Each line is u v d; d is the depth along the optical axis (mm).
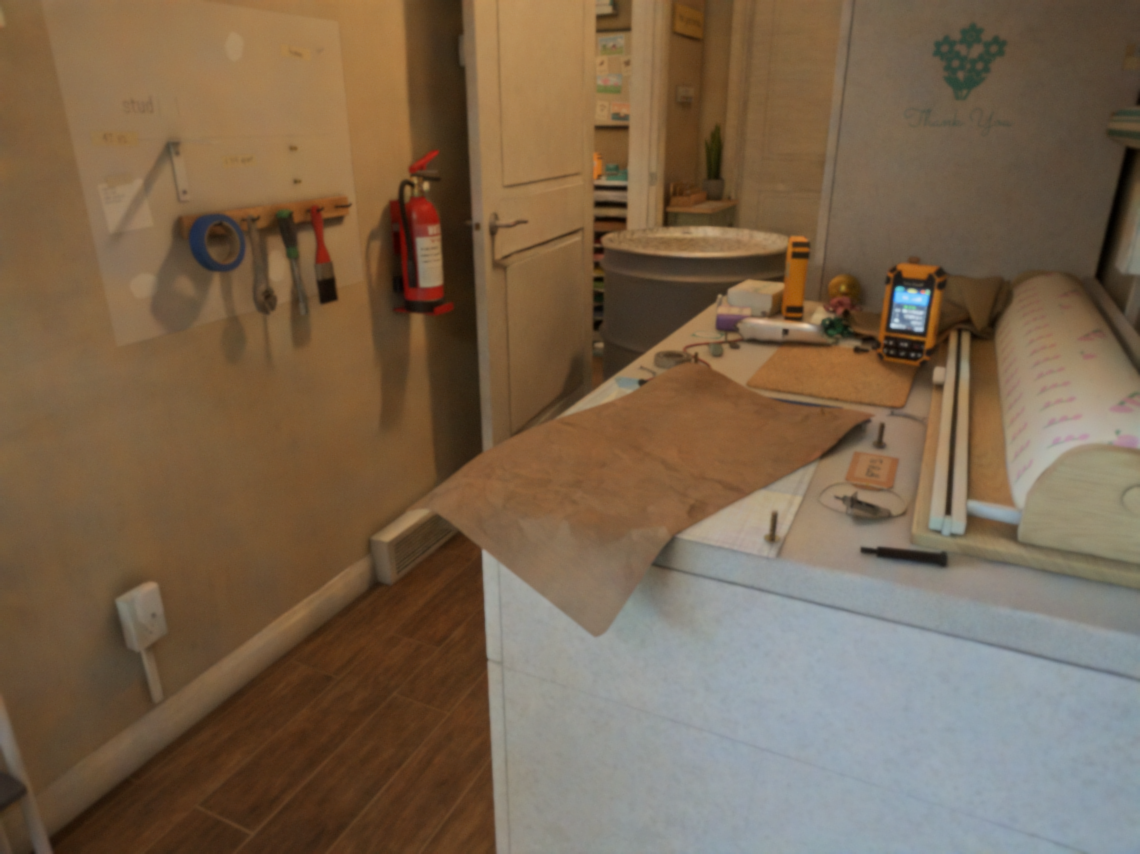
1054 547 628
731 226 4383
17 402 1311
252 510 1817
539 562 693
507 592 778
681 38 3891
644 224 3968
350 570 2168
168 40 1455
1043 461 659
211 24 1530
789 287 1355
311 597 2041
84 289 1384
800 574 635
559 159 2667
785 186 4363
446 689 1846
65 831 1485
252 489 1807
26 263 1291
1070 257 1348
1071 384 758
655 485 759
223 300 1654
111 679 1553
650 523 685
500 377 2433
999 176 1353
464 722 1745
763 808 729
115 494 1498
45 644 1420
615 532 684
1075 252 1342
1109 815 591
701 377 1016
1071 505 613
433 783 1586
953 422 889
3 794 1264
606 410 954
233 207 1641
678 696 729
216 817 1513
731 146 4305
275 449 1853
